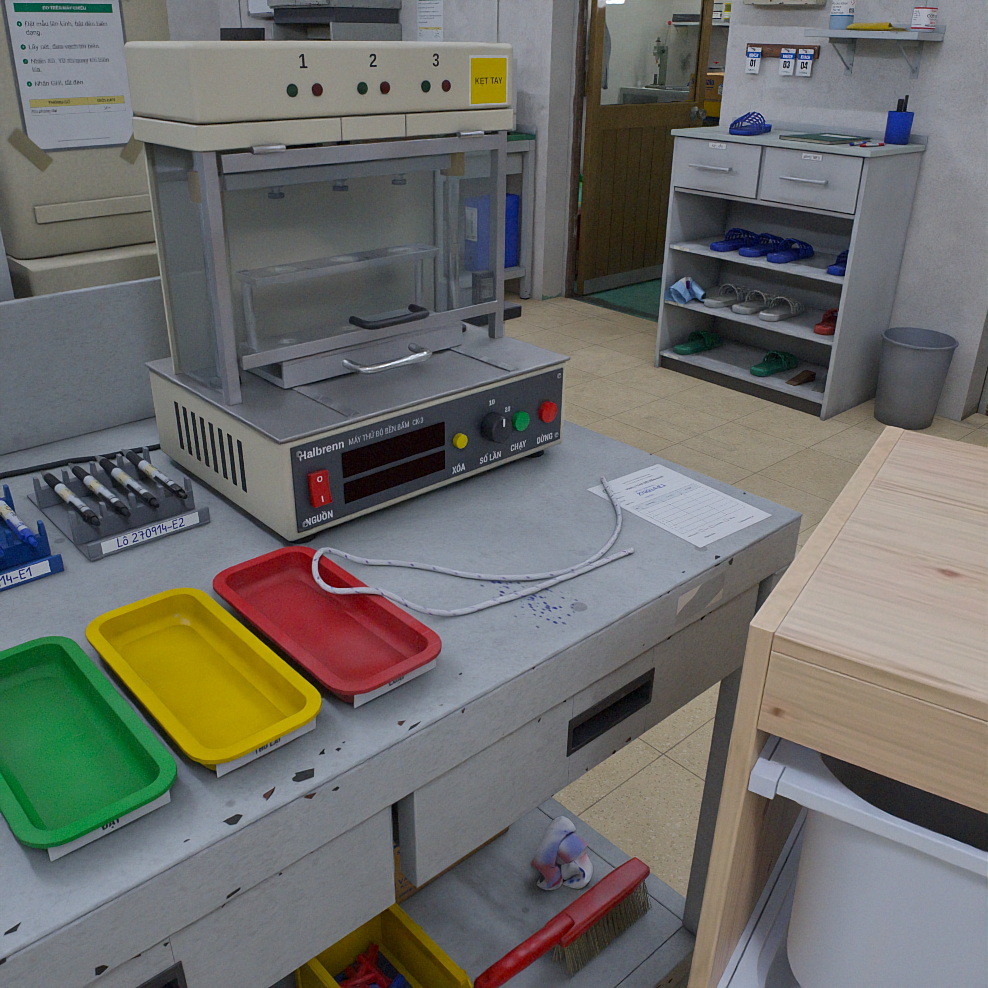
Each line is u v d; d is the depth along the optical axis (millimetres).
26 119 1023
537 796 756
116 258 1107
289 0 4731
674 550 832
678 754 1728
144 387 1077
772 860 798
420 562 806
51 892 489
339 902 630
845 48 3187
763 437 3109
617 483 953
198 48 700
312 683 654
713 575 818
